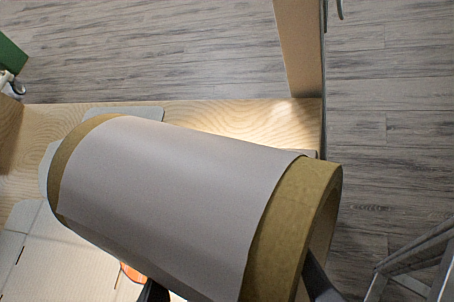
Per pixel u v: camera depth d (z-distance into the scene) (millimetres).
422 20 1520
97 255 520
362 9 1670
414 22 1529
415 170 1222
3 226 622
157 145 113
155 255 98
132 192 104
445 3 1522
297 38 418
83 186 117
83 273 513
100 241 118
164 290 114
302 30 403
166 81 1899
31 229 591
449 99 1305
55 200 129
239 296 82
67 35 2514
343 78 1514
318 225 129
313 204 81
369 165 1288
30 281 539
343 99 1463
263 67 1706
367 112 1396
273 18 1853
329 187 93
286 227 80
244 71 1736
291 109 531
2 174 694
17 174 678
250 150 105
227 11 2015
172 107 620
